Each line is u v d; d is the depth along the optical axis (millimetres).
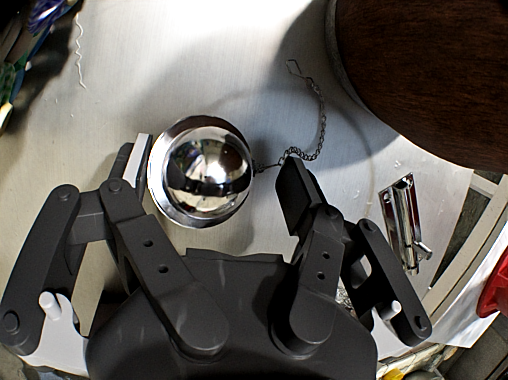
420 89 80
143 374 51
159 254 69
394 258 106
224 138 118
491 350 1263
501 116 57
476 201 1414
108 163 142
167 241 73
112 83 124
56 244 64
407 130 110
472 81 59
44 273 56
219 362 59
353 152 179
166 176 116
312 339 62
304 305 69
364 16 86
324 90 156
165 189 120
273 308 75
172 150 115
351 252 119
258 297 77
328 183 183
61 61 109
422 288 271
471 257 312
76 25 103
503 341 1186
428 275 264
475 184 596
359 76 115
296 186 131
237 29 130
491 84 53
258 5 126
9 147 116
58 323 55
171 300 59
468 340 422
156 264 67
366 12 84
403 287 95
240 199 128
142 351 55
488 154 75
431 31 61
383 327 88
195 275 75
